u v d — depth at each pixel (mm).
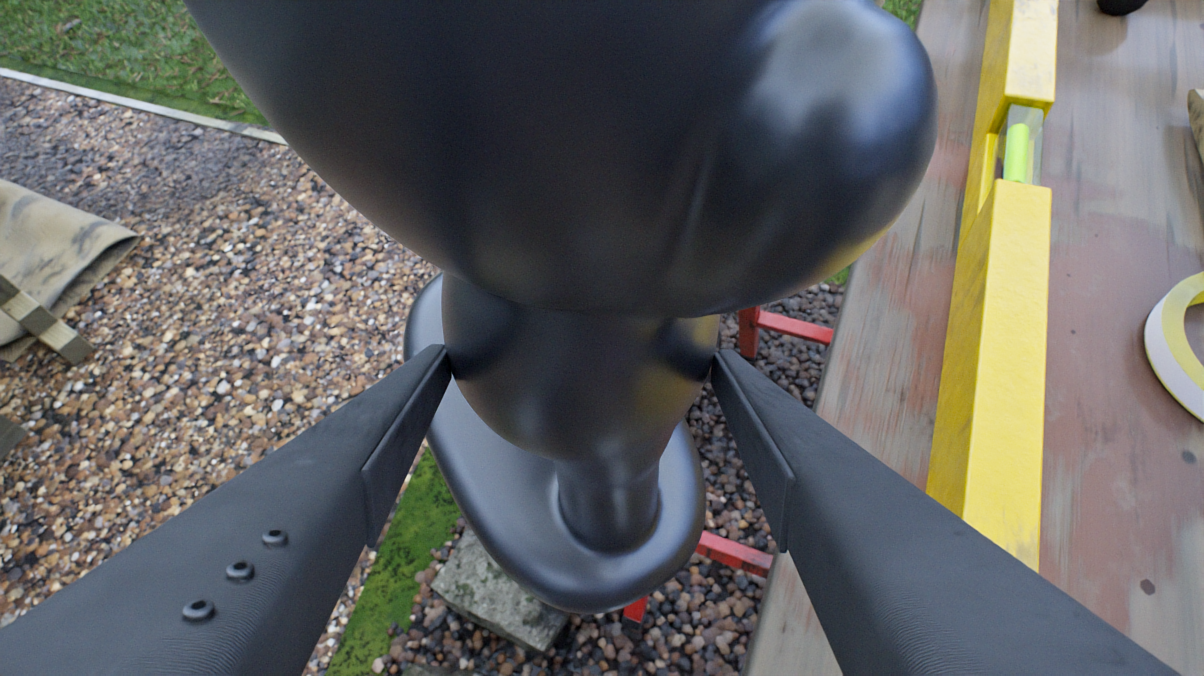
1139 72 404
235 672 63
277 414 1180
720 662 897
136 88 1801
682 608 941
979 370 242
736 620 926
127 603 68
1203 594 240
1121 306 311
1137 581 244
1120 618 238
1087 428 279
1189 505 258
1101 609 240
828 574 85
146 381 1243
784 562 257
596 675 902
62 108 1774
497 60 60
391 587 994
